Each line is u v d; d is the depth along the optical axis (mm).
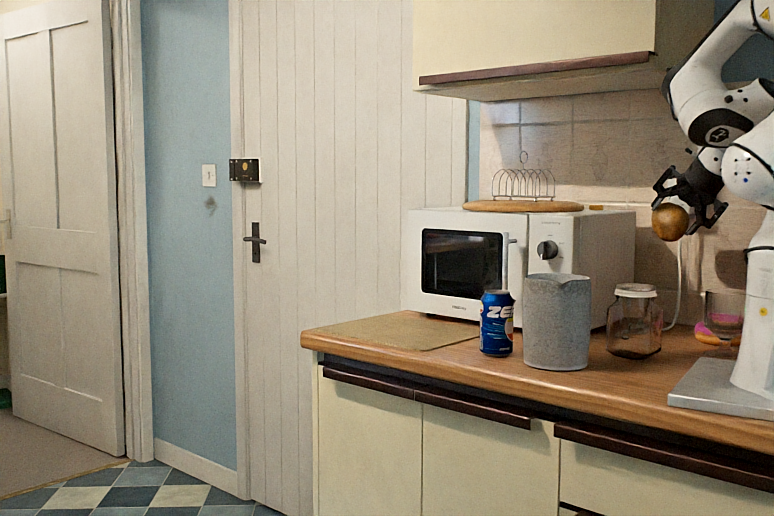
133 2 3103
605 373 1296
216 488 3025
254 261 2777
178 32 2999
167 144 3111
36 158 3595
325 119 2478
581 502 1243
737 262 1639
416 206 2246
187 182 3034
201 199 2978
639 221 1779
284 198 2645
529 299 1323
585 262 1562
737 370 1159
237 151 2781
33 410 3783
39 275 3666
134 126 3145
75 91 3339
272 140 2666
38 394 3738
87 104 3289
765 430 1021
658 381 1246
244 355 2855
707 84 1338
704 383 1168
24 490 2990
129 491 2993
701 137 1330
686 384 1162
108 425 3363
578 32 1523
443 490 1440
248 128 2751
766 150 1033
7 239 3809
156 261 3235
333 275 2508
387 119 2297
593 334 1619
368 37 2324
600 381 1245
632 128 1774
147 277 3240
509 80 1639
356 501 1604
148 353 3270
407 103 2240
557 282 1283
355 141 2395
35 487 3019
